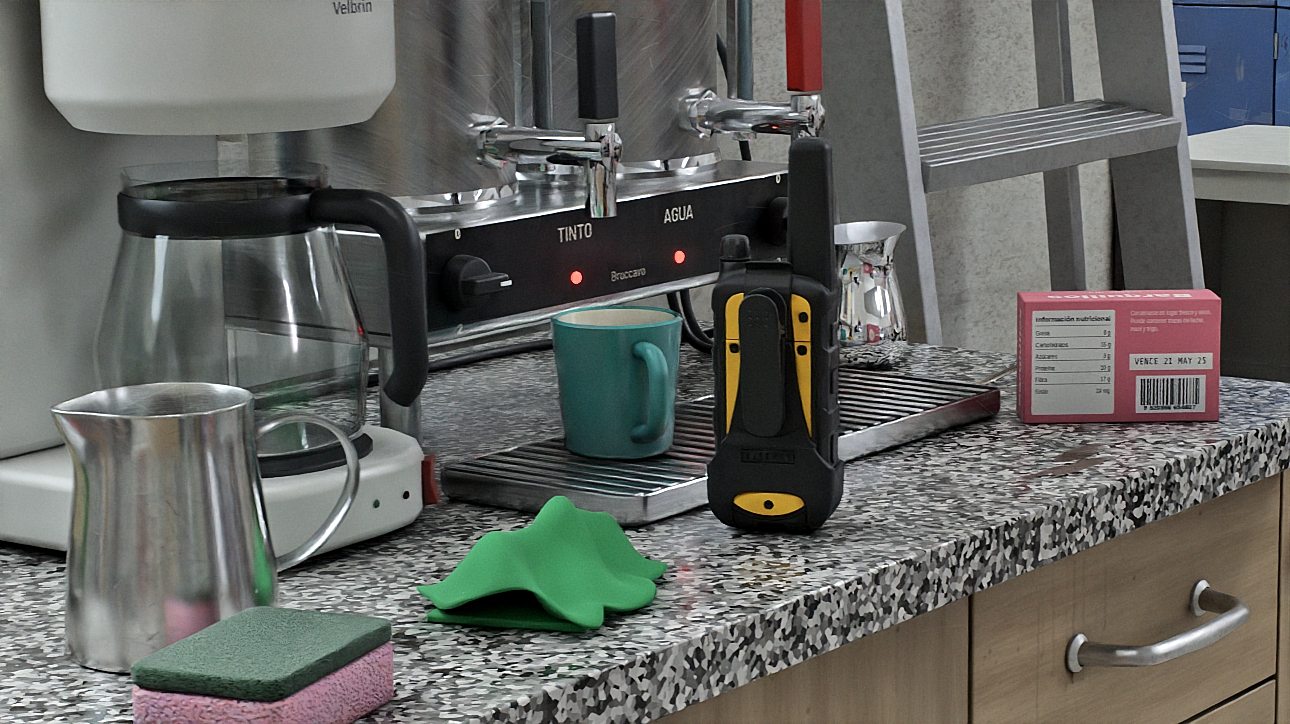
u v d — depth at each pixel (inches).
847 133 83.35
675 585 52.11
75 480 47.47
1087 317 65.32
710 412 64.27
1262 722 70.14
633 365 58.73
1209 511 66.85
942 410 64.61
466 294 58.93
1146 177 95.50
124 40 51.99
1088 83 102.81
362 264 58.89
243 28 51.82
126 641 46.87
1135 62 95.13
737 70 67.42
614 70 59.26
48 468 55.07
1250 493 68.44
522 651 48.03
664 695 48.29
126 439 46.61
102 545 46.91
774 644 50.68
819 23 64.83
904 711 57.27
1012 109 98.91
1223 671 68.21
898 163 82.46
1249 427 65.04
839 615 52.21
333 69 52.82
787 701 54.00
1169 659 62.46
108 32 52.11
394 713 44.73
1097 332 65.37
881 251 72.04
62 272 56.50
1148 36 94.70
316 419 48.66
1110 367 65.51
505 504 58.08
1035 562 57.58
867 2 82.29
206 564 46.90
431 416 67.68
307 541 49.37
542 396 69.89
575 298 62.76
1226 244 141.61
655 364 57.79
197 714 42.58
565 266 62.39
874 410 64.21
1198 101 187.00
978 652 59.29
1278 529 69.82
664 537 55.68
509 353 75.45
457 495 58.81
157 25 51.76
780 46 87.95
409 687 46.09
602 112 59.06
